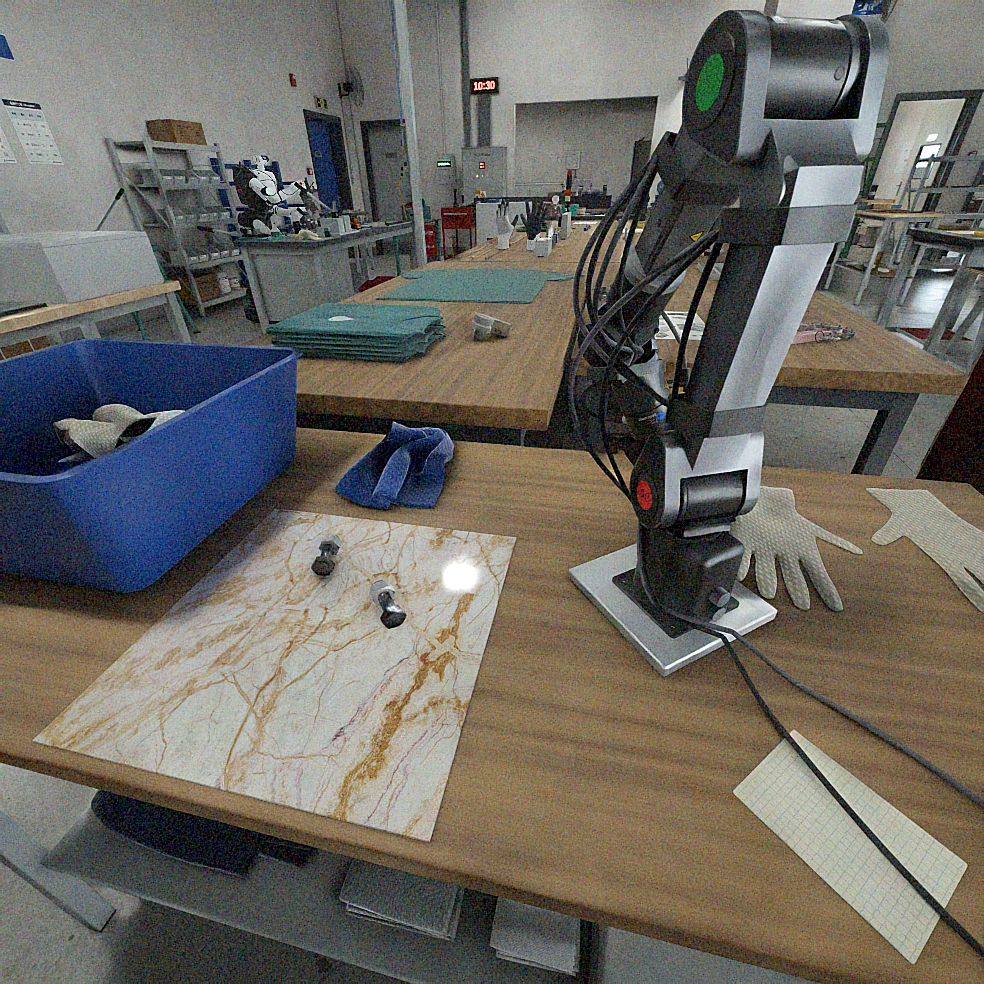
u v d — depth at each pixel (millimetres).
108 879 761
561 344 1142
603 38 7379
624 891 300
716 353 342
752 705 405
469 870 311
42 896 956
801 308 318
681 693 415
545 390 891
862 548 573
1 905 945
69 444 743
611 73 7570
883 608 493
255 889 746
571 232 3695
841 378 963
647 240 416
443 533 609
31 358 727
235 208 5589
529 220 2621
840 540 581
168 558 554
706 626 440
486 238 6793
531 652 455
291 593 524
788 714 397
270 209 4502
